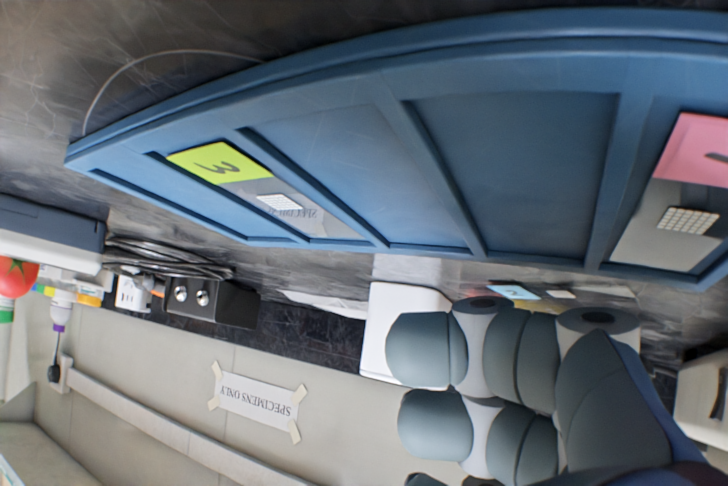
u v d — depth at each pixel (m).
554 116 0.057
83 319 1.046
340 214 0.128
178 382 0.817
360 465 0.600
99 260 0.256
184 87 0.084
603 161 0.063
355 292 0.357
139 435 0.872
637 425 0.055
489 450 0.142
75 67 0.078
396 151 0.085
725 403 0.140
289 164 0.101
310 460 0.644
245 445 0.714
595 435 0.064
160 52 0.072
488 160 0.077
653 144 0.052
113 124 0.104
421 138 0.072
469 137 0.071
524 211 0.096
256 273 0.373
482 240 0.125
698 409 0.181
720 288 0.105
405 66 0.054
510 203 0.094
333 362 0.618
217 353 0.767
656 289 0.131
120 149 0.105
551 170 0.073
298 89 0.065
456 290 0.244
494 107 0.060
